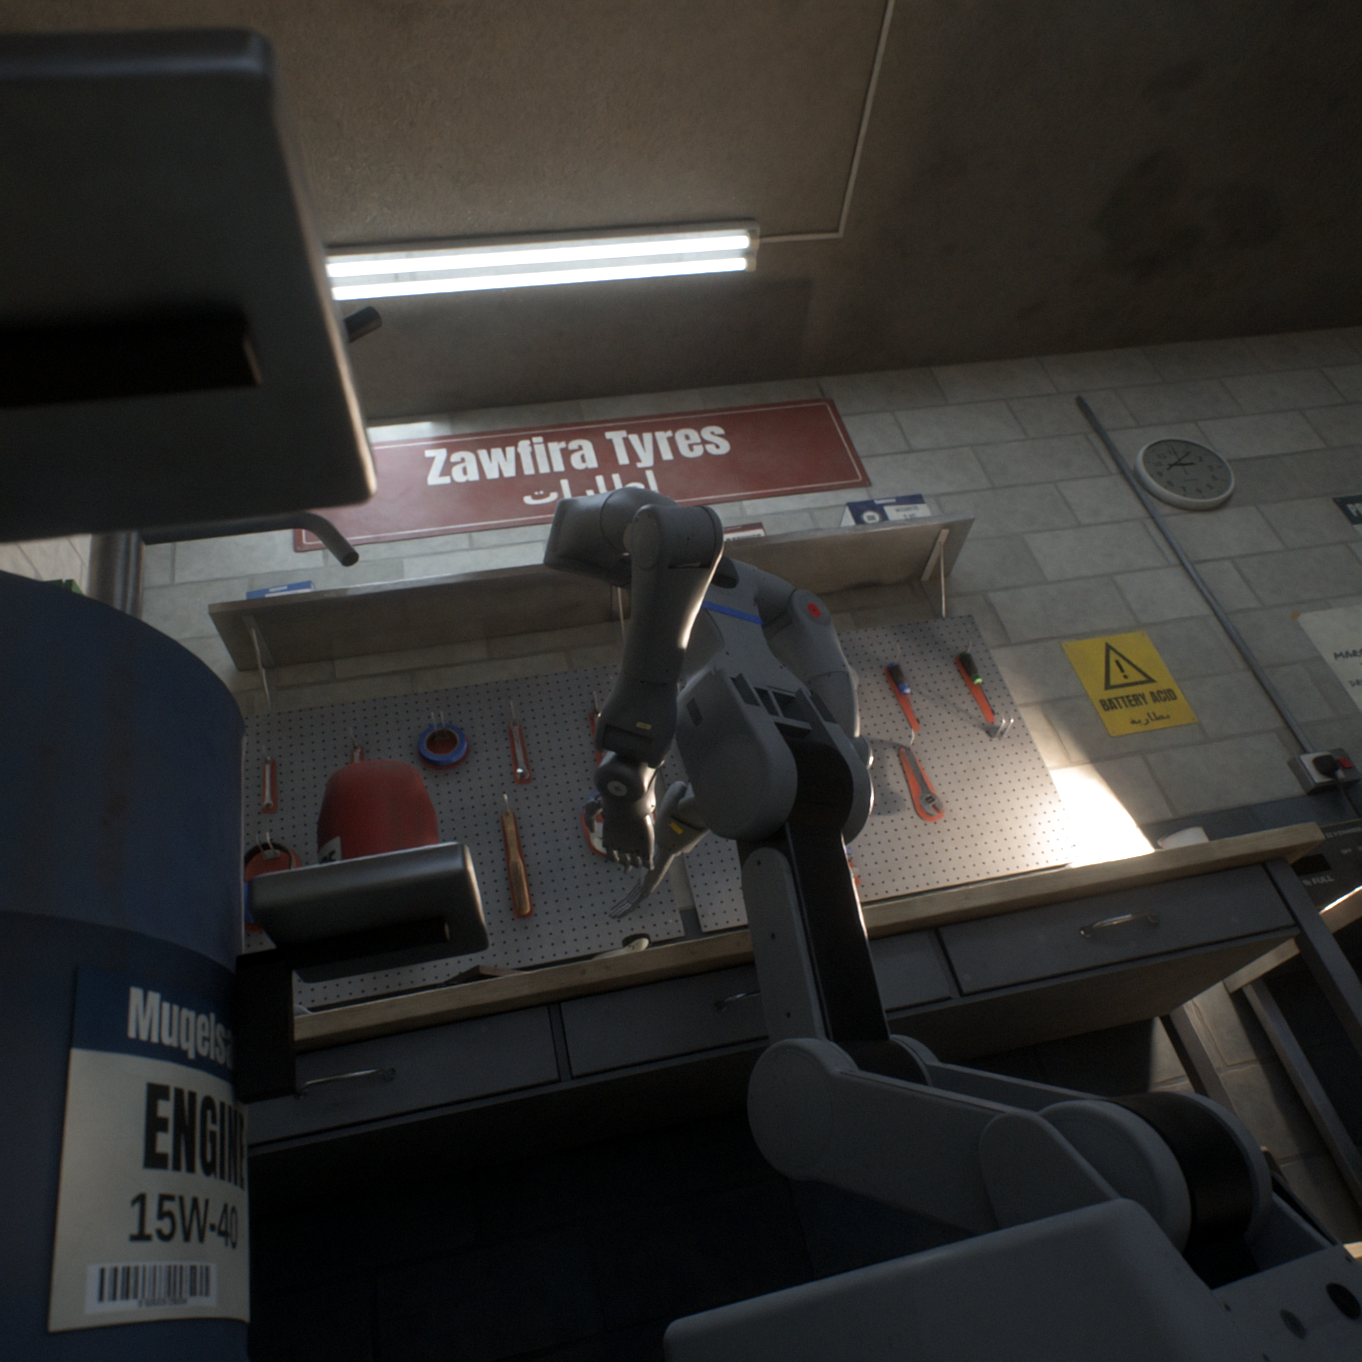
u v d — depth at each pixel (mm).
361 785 934
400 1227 2030
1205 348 3798
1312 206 3407
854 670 2765
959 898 1770
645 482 3209
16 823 727
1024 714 2823
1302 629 3066
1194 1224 913
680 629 1366
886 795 2624
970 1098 1074
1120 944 1803
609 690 2743
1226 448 3496
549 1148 2007
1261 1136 2243
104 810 787
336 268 2754
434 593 2630
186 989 793
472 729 2646
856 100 2762
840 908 1369
